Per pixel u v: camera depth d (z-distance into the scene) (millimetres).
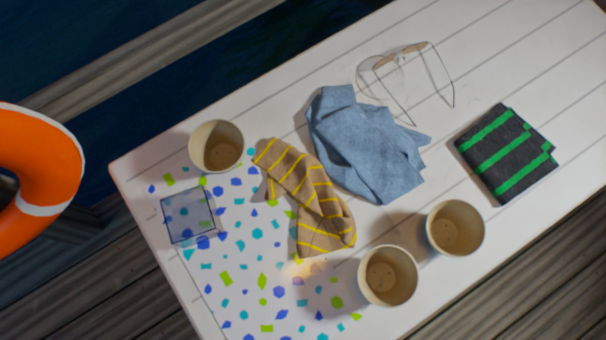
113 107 2037
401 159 763
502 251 751
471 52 862
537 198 778
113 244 1302
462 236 742
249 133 810
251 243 751
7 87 2064
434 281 736
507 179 769
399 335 714
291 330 711
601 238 1315
